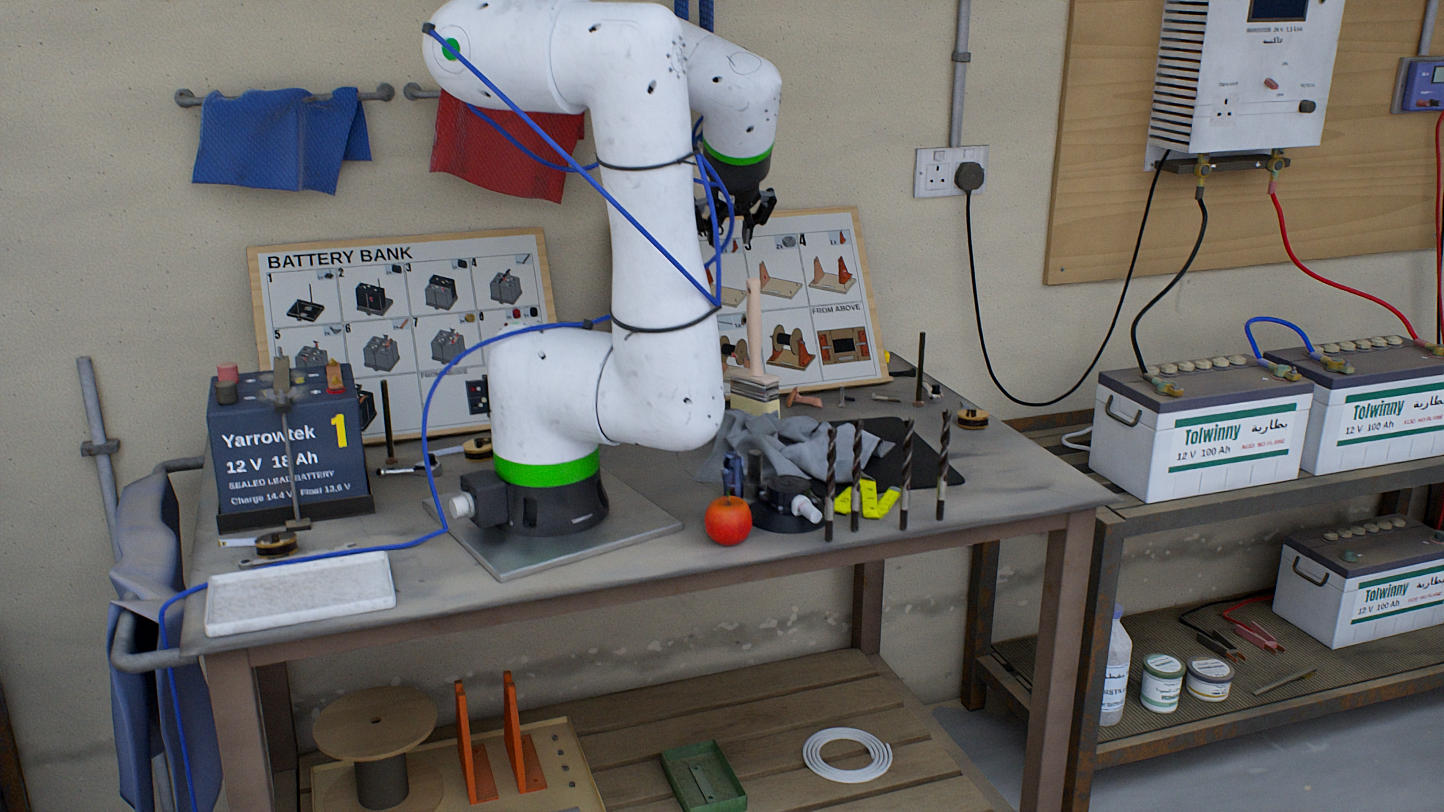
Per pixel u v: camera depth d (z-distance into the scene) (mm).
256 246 1818
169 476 1911
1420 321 2716
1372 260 2608
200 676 1592
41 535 1876
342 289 1842
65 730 1990
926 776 2029
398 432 1826
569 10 1228
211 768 1582
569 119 1876
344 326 1833
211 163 1735
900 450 1799
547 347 1455
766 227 2069
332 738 1870
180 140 1760
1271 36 2167
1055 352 2408
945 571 2498
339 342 1826
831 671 2325
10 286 1749
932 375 2329
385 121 1845
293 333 1809
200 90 1747
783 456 1697
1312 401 2204
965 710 2585
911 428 1505
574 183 1973
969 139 2188
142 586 1457
